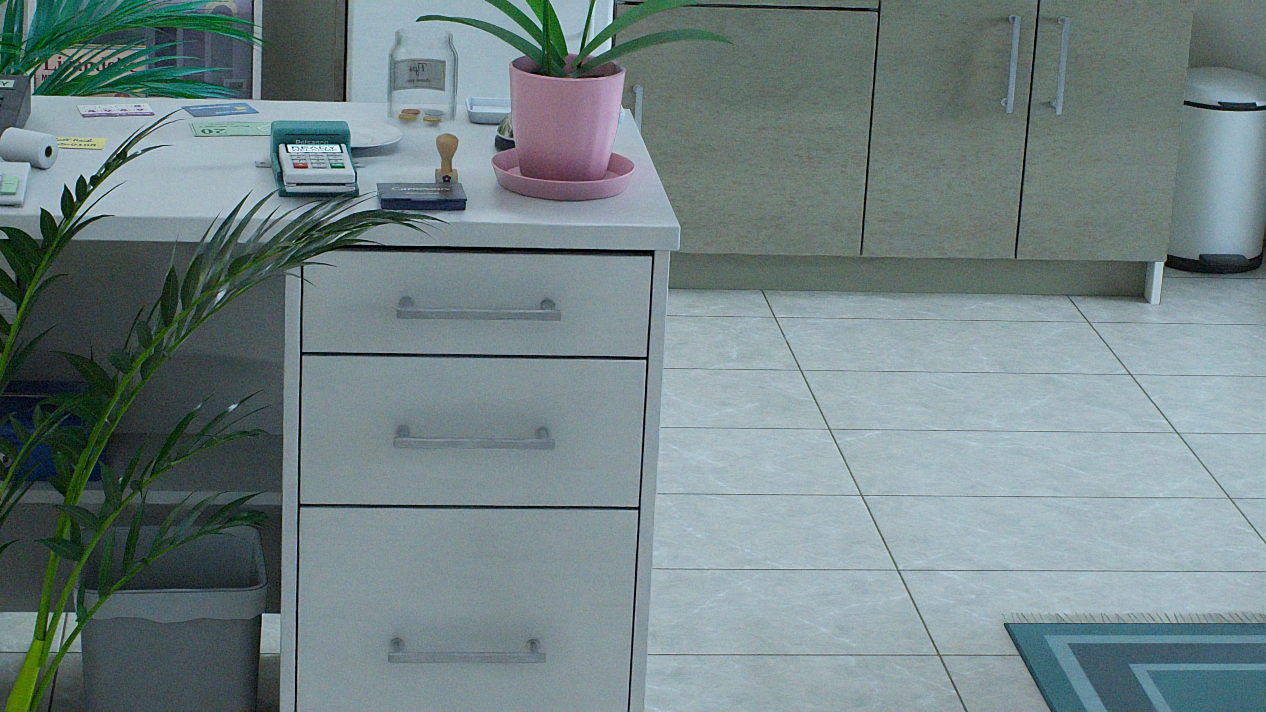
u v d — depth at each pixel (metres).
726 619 4.229
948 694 4.024
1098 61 5.599
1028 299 5.778
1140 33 5.590
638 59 5.505
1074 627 4.250
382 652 3.500
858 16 5.523
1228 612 4.342
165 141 3.609
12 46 4.056
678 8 5.482
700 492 4.701
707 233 5.626
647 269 3.384
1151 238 5.722
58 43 4.084
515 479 3.448
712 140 5.569
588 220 3.369
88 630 3.530
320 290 3.352
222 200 3.373
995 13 5.548
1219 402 5.246
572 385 3.419
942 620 4.263
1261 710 4.011
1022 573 4.447
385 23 5.428
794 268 5.740
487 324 3.385
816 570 4.418
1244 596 4.403
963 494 4.750
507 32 3.508
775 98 5.556
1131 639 4.219
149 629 3.537
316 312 3.359
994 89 5.595
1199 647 4.203
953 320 5.625
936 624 4.249
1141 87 5.624
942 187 5.646
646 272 3.385
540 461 3.444
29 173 3.410
